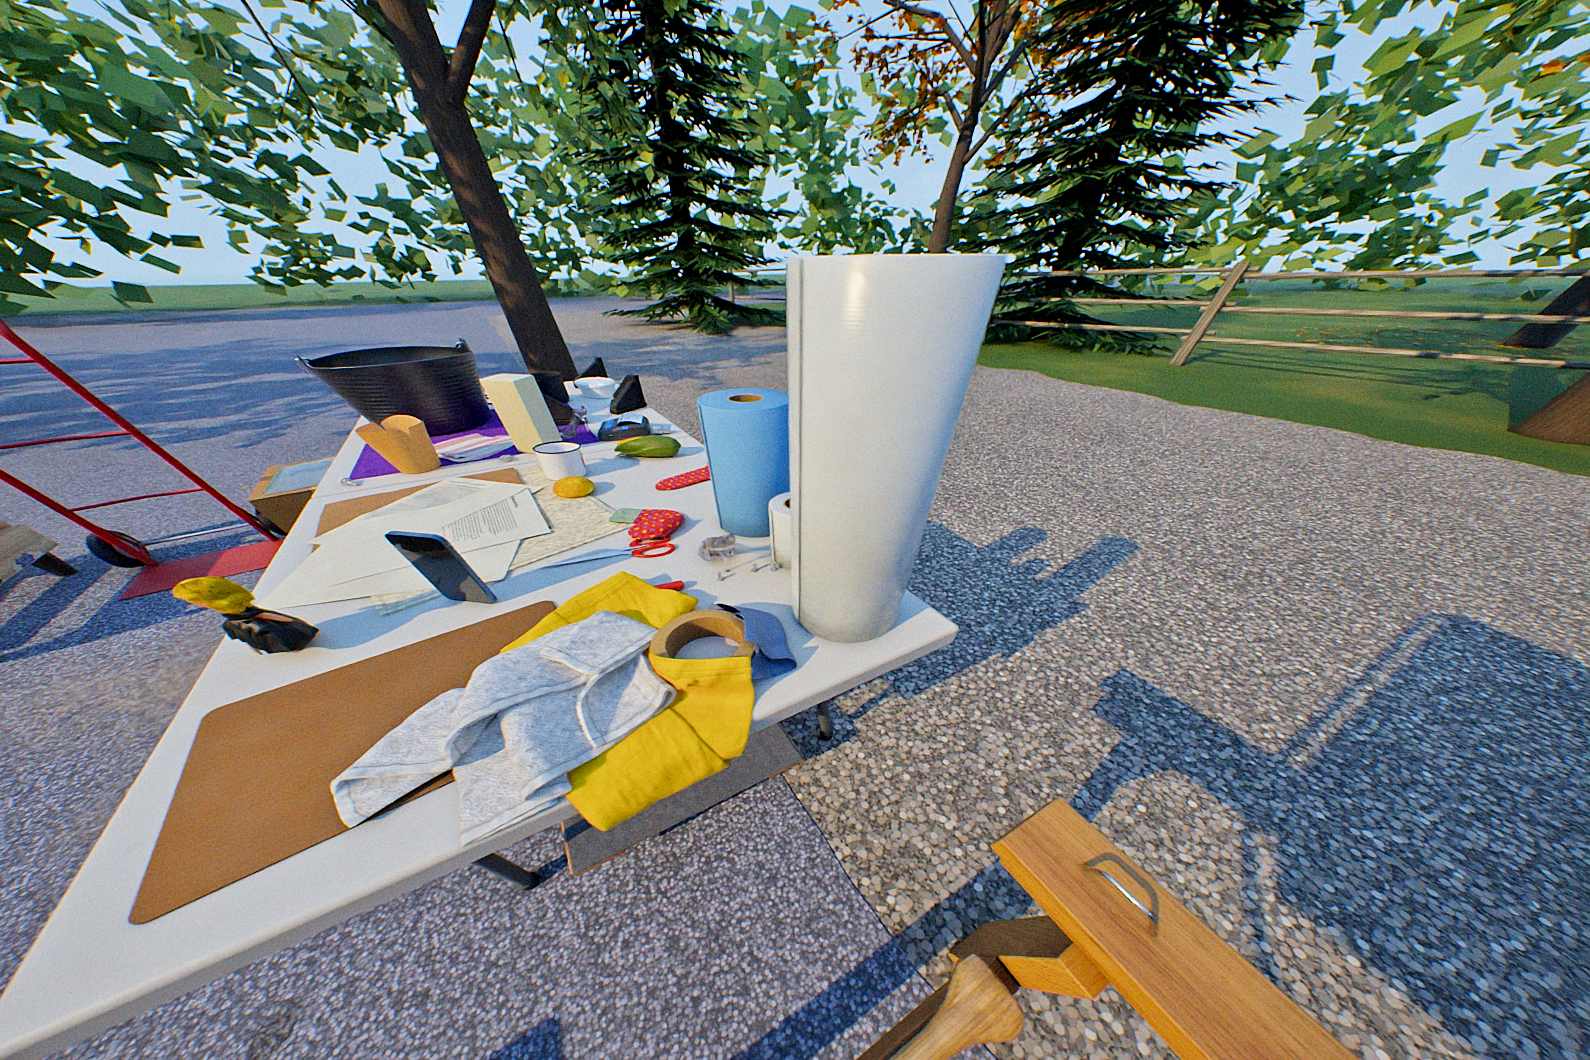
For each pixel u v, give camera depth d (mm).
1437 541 1817
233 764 386
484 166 3310
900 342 255
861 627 484
